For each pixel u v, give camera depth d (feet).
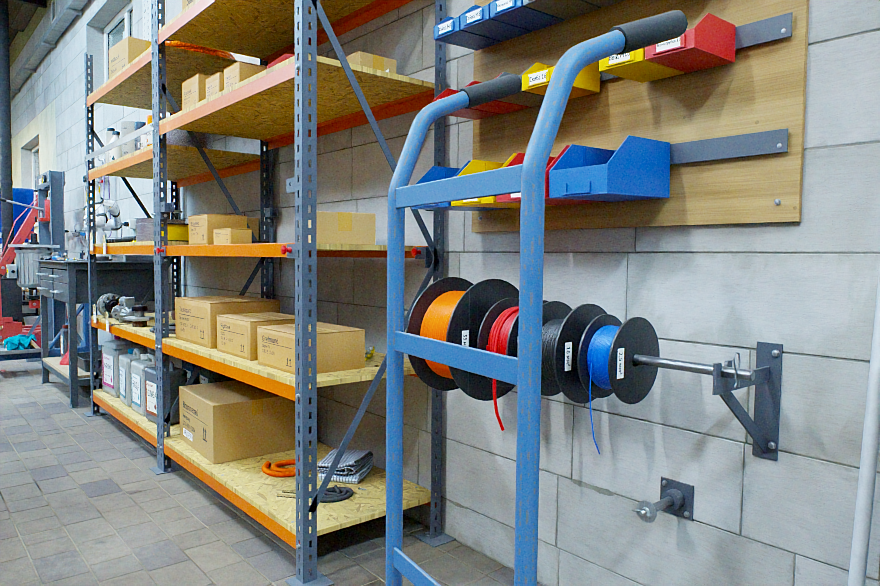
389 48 7.440
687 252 4.743
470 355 2.575
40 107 24.206
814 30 4.043
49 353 16.301
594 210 5.287
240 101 7.178
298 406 5.794
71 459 9.323
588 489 5.482
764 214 4.261
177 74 9.886
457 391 6.714
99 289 12.780
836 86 3.961
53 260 13.704
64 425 11.168
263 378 6.347
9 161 22.576
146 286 13.350
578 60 2.271
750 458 4.430
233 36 8.535
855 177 3.898
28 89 26.148
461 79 6.529
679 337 4.802
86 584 5.795
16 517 7.249
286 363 6.259
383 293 7.671
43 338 14.713
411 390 7.308
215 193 11.494
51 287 13.649
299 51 5.594
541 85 4.921
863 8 3.834
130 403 10.587
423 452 7.179
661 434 4.942
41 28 23.665
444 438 6.898
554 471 5.761
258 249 6.377
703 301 4.652
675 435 4.853
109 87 10.369
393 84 6.416
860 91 3.864
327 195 8.573
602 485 5.372
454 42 5.944
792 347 4.199
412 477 7.350
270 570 6.104
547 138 2.223
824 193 4.031
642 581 5.106
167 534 6.874
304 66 5.579
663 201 4.815
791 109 4.112
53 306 17.889
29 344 16.108
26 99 26.575
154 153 8.678
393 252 3.133
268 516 6.358
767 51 4.213
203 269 12.036
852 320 3.930
